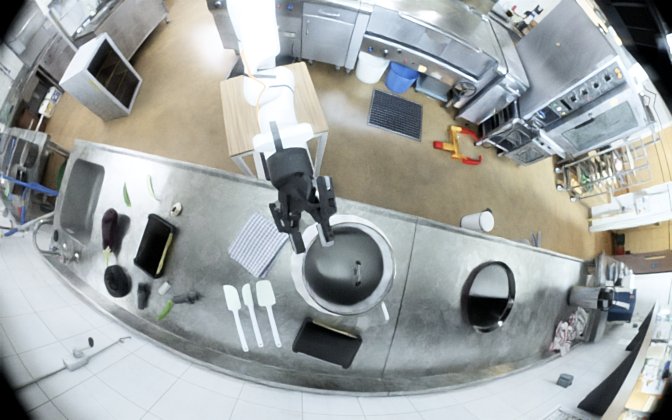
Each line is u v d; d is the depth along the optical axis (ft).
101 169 2.601
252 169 5.462
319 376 2.183
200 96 5.562
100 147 2.160
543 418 0.973
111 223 1.913
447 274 2.684
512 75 3.922
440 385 2.133
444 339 2.526
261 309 2.278
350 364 2.191
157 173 2.317
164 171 2.339
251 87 1.171
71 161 1.997
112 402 0.612
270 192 2.520
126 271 2.023
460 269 2.726
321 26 4.340
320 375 2.211
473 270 2.757
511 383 2.042
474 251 2.806
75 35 2.212
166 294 2.097
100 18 2.450
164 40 5.702
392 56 4.912
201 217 2.340
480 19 4.248
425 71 5.107
